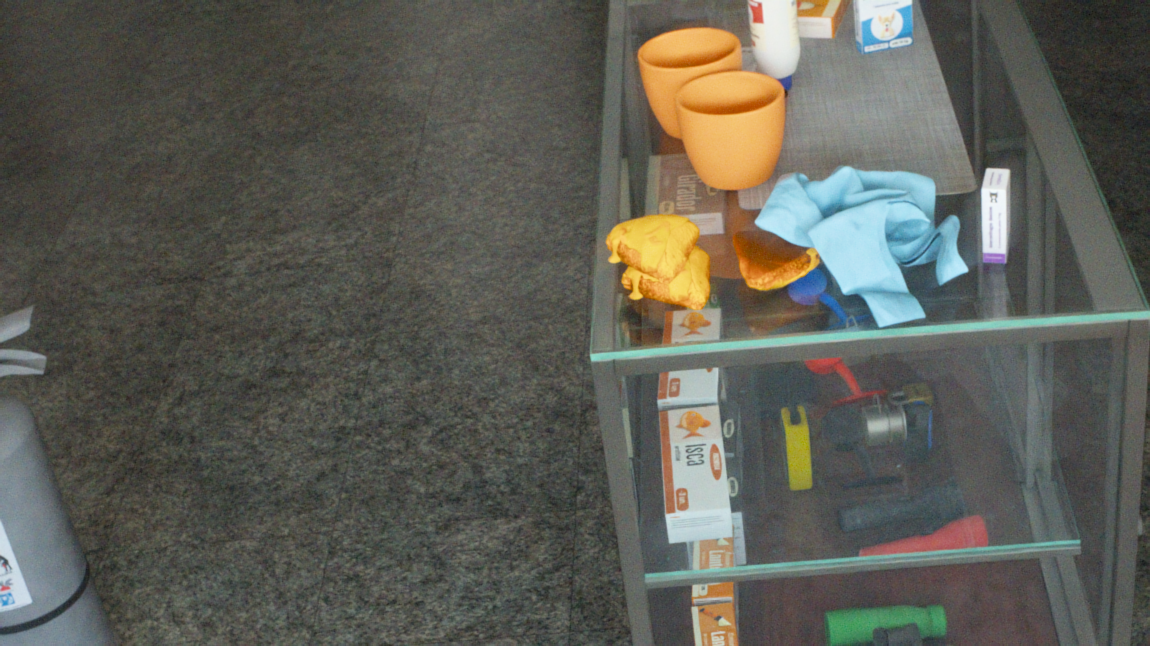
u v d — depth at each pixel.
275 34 4.998
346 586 3.105
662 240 1.878
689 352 1.852
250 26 5.071
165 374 3.684
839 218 1.864
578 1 4.917
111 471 3.444
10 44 5.249
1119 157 3.959
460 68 4.656
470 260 3.885
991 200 1.861
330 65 4.776
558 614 2.993
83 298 3.971
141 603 3.132
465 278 3.830
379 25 4.950
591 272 3.792
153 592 3.151
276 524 3.257
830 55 2.331
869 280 1.889
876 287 1.884
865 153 2.115
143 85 4.846
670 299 1.901
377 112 4.509
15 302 4.001
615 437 1.916
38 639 2.598
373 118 4.485
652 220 1.898
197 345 3.754
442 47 4.776
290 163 4.348
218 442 3.474
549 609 3.004
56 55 5.119
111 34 5.182
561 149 4.235
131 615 3.110
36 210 4.343
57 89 4.916
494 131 4.347
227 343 3.745
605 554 3.094
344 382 3.580
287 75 4.762
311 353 3.676
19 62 5.122
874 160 2.100
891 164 2.089
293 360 3.664
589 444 3.334
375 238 4.008
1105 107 4.148
